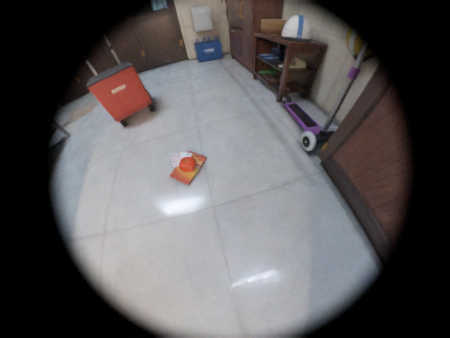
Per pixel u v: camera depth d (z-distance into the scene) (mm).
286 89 976
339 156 473
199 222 535
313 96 970
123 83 778
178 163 691
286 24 656
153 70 1894
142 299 372
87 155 838
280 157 696
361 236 438
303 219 509
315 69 819
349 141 415
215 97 1111
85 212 575
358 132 371
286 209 540
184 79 1449
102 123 1083
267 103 1005
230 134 822
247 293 382
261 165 676
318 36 703
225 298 377
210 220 537
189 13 1433
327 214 509
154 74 1742
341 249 425
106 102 772
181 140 825
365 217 396
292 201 557
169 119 975
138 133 914
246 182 627
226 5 1366
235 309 356
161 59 1857
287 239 473
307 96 1021
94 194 638
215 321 336
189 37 1698
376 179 339
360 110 336
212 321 336
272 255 447
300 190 583
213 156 731
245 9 935
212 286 401
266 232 495
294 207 542
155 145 820
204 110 1002
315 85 909
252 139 785
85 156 834
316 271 397
